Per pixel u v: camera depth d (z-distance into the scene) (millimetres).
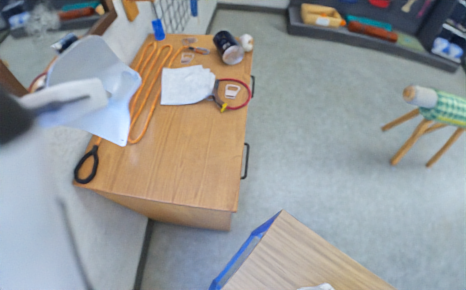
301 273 463
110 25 589
